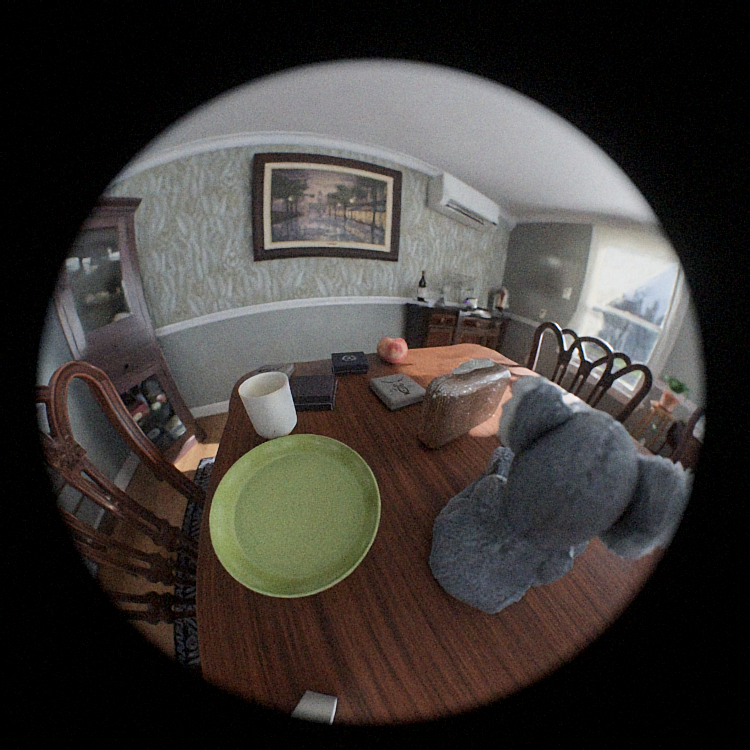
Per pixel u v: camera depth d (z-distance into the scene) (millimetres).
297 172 705
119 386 477
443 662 51
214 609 69
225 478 179
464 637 68
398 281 1500
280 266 1084
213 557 114
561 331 512
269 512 173
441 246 1430
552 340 1550
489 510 114
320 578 115
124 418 173
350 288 1387
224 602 79
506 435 114
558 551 62
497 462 187
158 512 563
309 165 693
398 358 526
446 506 177
